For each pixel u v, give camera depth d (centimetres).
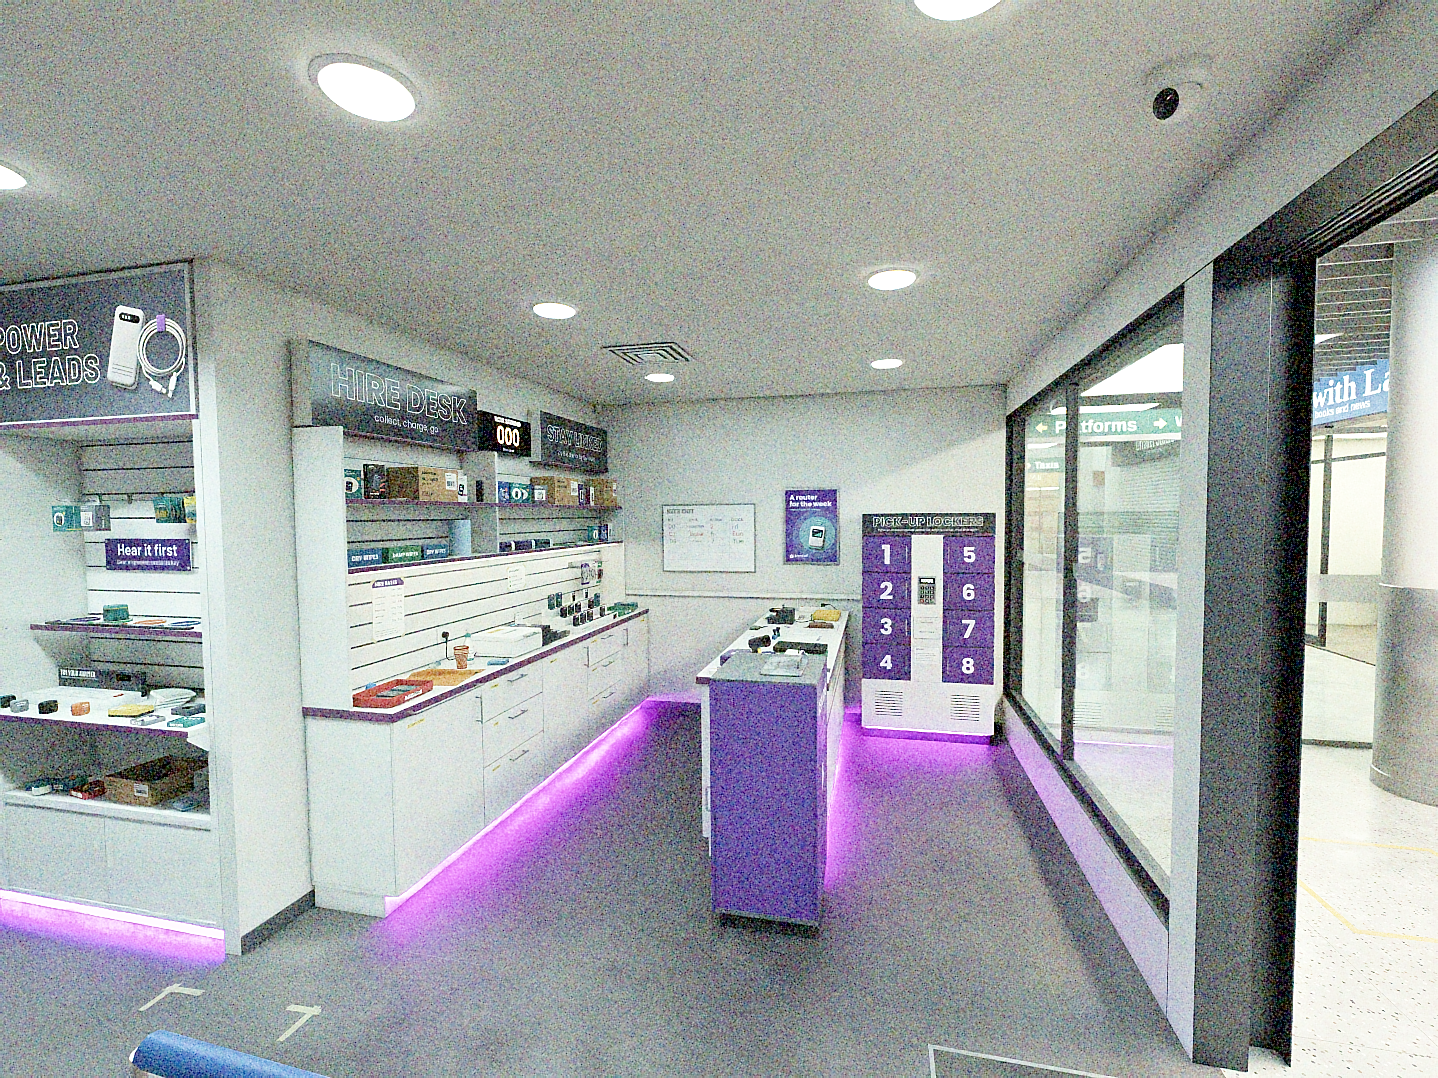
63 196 190.4
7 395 262.2
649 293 277.8
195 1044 50.6
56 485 291.1
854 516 509.6
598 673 456.3
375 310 297.5
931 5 119.4
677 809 365.8
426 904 278.0
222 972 237.3
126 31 126.3
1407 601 369.5
